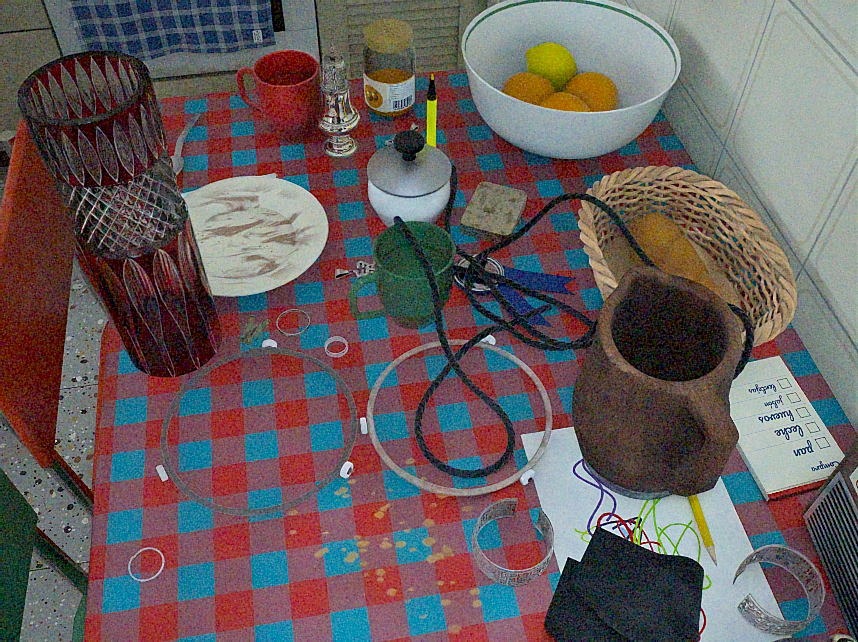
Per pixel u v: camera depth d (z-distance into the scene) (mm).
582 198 858
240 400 774
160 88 1981
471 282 871
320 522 695
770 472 723
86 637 627
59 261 1001
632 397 601
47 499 1521
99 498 705
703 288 626
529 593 657
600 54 1067
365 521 696
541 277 880
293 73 1020
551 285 873
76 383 1694
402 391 784
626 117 894
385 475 725
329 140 1024
